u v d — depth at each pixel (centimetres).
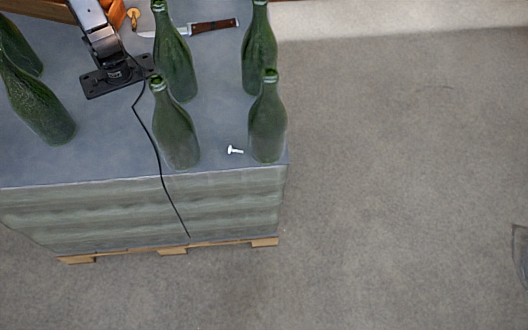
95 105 106.8
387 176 182.1
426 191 179.4
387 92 200.6
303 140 189.1
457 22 219.7
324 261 166.3
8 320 155.7
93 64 112.2
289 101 197.8
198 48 114.9
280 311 158.2
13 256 165.6
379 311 158.6
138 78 109.2
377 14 221.4
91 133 103.3
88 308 157.8
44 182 97.7
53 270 163.5
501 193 179.5
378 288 162.2
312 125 192.5
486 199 178.2
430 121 194.1
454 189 180.0
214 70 111.8
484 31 217.4
